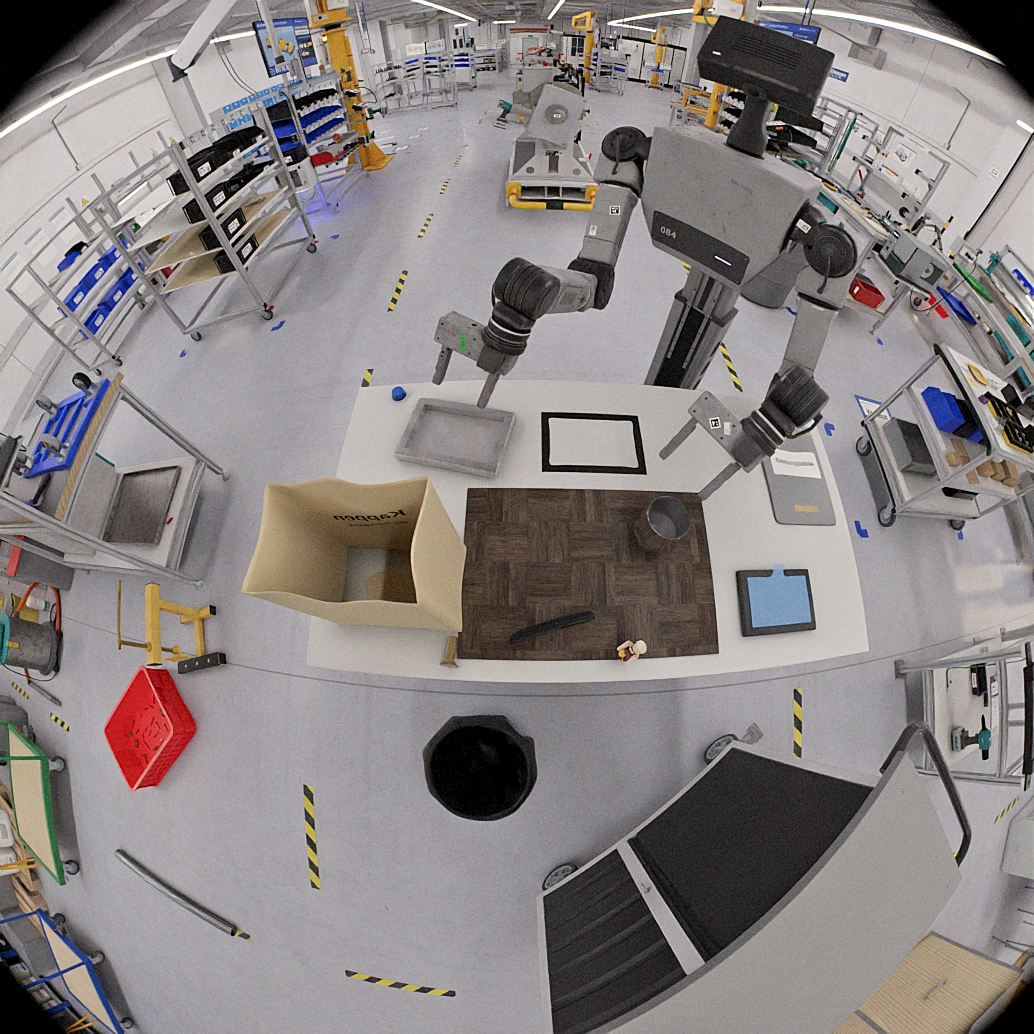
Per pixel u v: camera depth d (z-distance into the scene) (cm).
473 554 64.0
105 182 200.8
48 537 103.7
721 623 59.6
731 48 19.7
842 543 64.0
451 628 56.9
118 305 199.7
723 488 68.1
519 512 66.4
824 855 40.8
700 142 37.6
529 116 179.9
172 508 142.1
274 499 42.1
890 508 151.5
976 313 243.1
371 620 57.8
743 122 32.2
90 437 83.4
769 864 51.8
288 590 45.1
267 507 40.1
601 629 59.6
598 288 62.5
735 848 64.2
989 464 105.4
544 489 67.8
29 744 89.3
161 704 117.6
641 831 99.9
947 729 100.8
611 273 62.8
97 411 84.7
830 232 36.7
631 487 68.2
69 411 87.3
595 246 61.0
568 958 58.1
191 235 163.2
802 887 38.1
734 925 42.5
